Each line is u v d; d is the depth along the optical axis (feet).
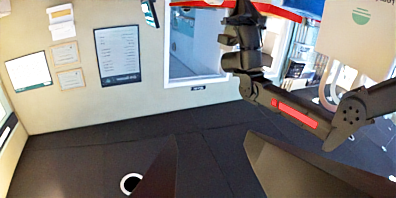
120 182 4.586
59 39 4.409
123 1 4.528
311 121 0.836
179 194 4.372
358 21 0.540
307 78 10.181
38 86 4.886
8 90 4.389
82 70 5.345
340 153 5.204
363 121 0.488
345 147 5.476
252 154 0.234
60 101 5.618
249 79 1.187
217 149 5.884
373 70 0.525
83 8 4.179
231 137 6.422
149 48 5.806
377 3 0.367
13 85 4.377
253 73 1.345
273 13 1.293
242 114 7.787
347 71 11.964
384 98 0.384
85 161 5.098
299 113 0.910
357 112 0.520
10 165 3.958
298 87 10.894
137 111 7.188
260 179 0.211
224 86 8.070
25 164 4.474
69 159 5.066
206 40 8.354
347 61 0.707
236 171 5.033
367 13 0.458
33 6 3.397
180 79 7.276
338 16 0.675
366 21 0.484
